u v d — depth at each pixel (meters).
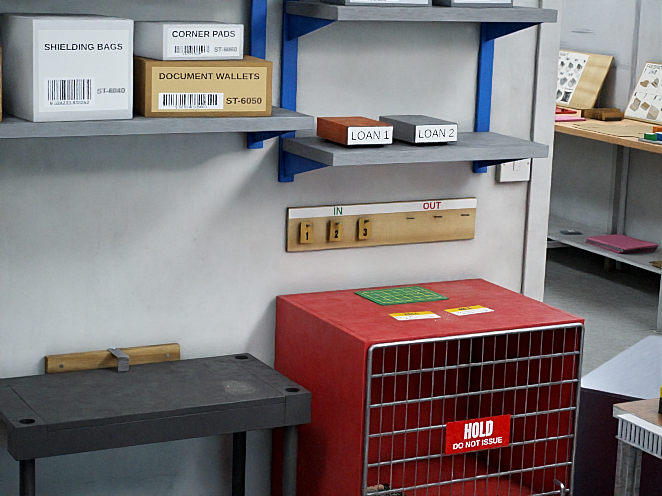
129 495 3.315
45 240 3.108
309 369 3.246
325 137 3.243
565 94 8.252
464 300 3.392
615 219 8.049
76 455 3.237
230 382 3.120
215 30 2.960
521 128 3.608
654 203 7.848
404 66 3.424
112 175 3.148
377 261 3.494
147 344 3.263
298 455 3.324
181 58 2.931
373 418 3.549
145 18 3.114
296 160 3.260
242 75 2.962
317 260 3.419
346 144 3.149
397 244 3.510
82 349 3.195
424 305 3.331
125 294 3.216
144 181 3.184
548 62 3.589
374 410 3.546
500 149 3.278
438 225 3.538
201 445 3.374
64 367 3.160
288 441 3.092
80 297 3.169
